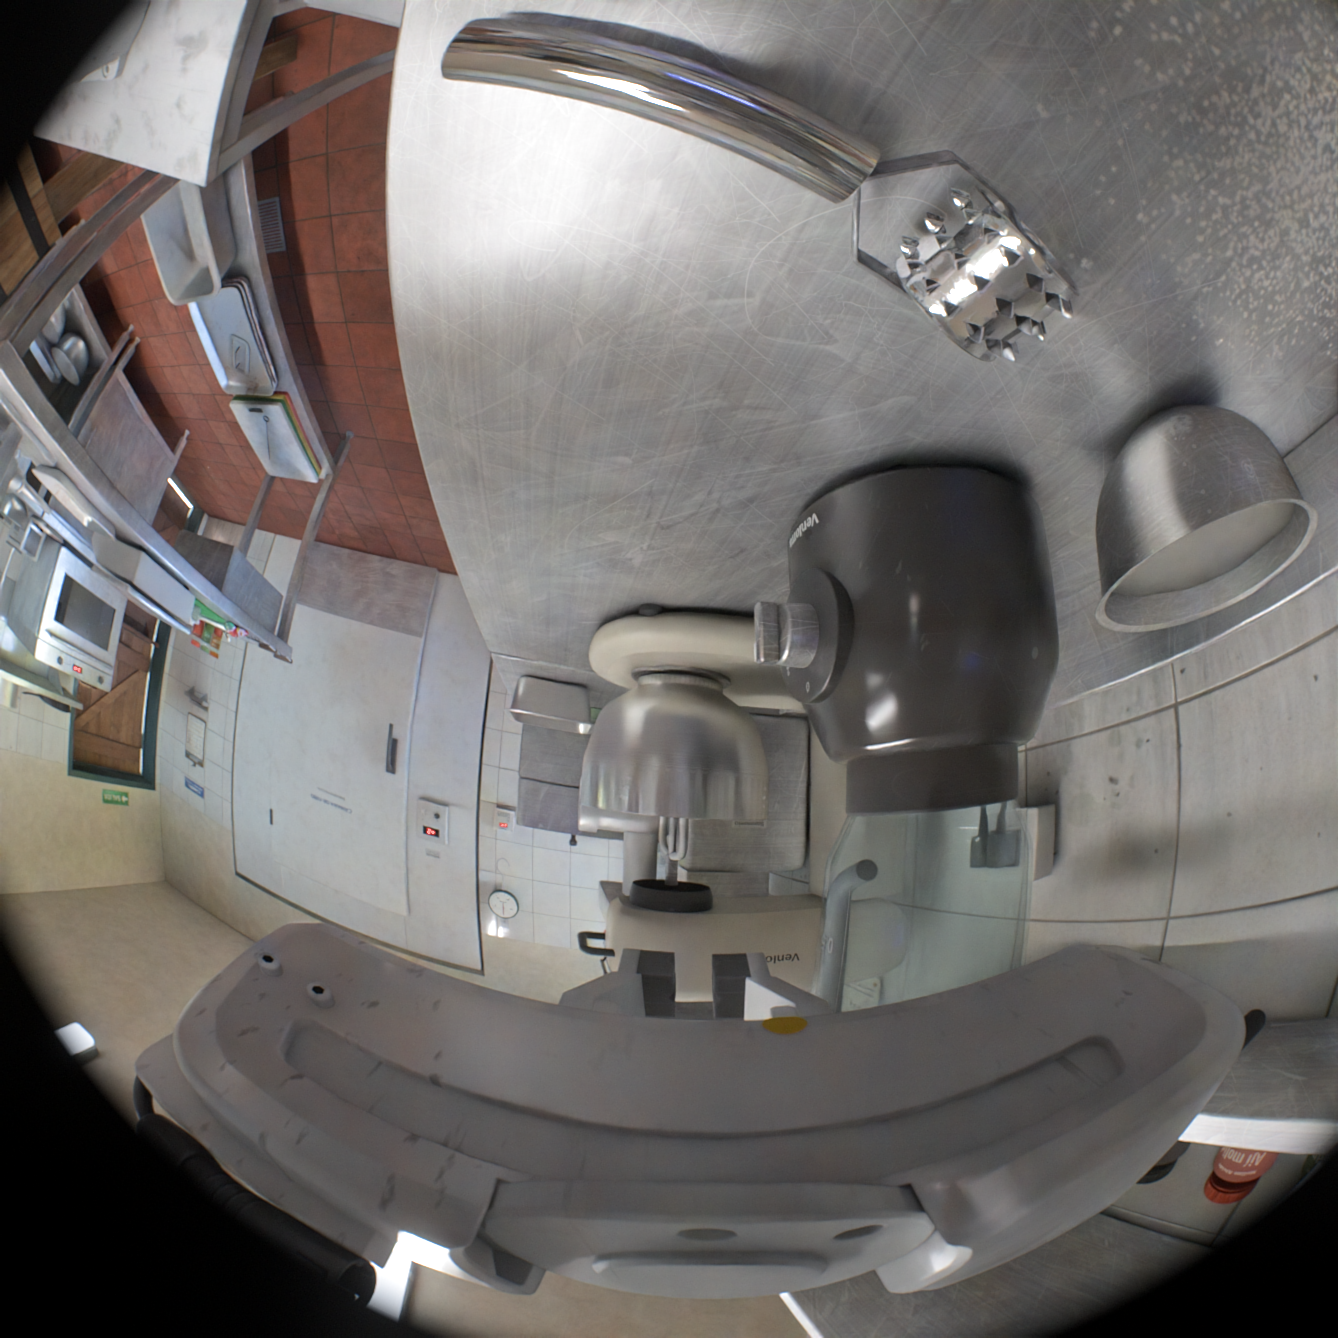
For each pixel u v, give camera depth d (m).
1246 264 0.103
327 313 0.997
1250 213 0.079
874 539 0.265
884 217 0.150
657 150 0.128
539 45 0.067
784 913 0.464
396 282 0.162
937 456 0.277
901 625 0.243
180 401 1.053
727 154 0.130
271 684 1.974
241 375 0.849
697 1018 0.820
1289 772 0.170
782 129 0.097
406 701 2.282
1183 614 0.255
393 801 2.029
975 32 0.069
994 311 0.129
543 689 0.809
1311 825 0.127
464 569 0.437
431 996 0.056
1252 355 0.147
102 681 0.593
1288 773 0.171
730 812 0.458
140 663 1.250
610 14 0.073
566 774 1.115
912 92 0.099
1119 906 0.287
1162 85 0.054
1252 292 0.114
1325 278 0.074
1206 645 0.281
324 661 2.145
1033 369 0.207
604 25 0.077
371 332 1.117
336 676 2.149
